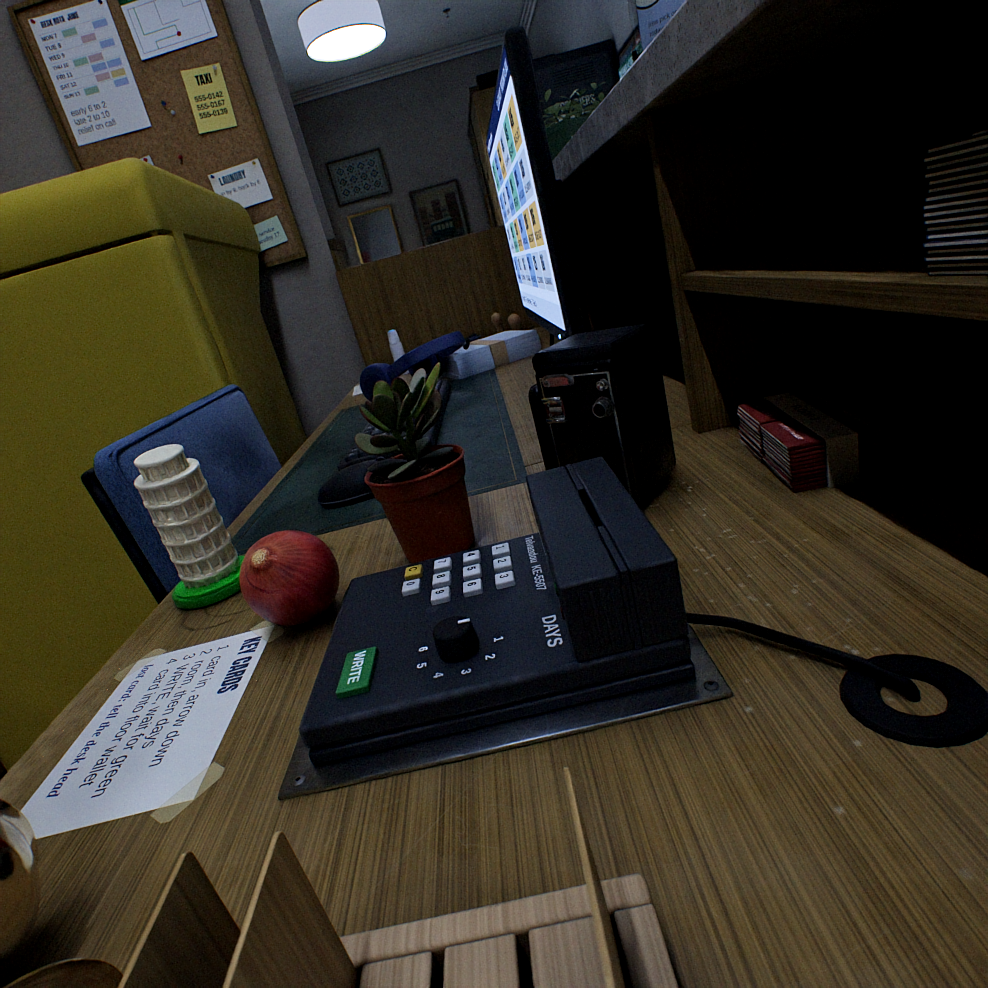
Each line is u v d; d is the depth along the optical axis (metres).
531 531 0.509
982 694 0.246
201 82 1.572
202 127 1.604
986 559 0.327
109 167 1.035
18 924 0.224
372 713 0.299
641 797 0.247
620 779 0.258
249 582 0.417
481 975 0.170
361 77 5.677
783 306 0.581
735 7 0.329
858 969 0.174
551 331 0.856
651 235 1.246
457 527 0.491
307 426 1.912
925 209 0.264
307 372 1.855
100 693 0.439
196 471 0.521
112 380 1.123
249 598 0.423
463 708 0.299
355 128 5.860
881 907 0.188
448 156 5.976
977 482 0.401
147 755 0.354
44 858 0.299
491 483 0.643
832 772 0.235
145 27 1.525
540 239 0.716
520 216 0.856
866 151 0.537
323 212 1.784
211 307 1.239
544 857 0.233
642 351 0.481
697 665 0.306
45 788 0.349
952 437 0.471
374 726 0.300
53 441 1.148
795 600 0.338
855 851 0.205
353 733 0.301
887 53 0.512
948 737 0.233
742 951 0.186
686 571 0.393
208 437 0.856
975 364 0.507
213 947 0.159
